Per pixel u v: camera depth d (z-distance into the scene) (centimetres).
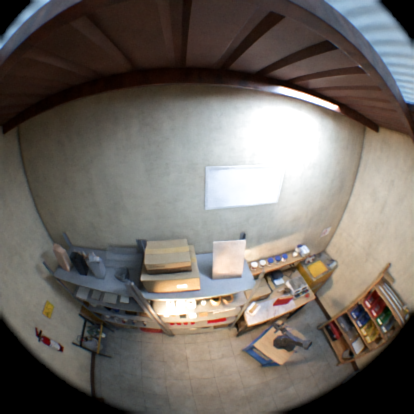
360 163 126.0
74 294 84.0
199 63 54.0
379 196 95.7
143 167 94.8
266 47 34.1
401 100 15.3
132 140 87.5
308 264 164.6
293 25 18.9
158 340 126.7
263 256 148.2
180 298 86.5
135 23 20.6
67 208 95.2
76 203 95.3
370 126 86.3
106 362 59.3
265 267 139.5
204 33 29.5
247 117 92.9
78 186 91.0
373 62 10.9
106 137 83.5
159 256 88.3
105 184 94.4
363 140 116.8
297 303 119.0
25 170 73.6
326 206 139.1
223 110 89.3
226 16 21.0
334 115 100.3
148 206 105.4
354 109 78.3
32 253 66.4
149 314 95.7
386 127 75.0
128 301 98.0
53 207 92.2
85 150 83.3
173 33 31.9
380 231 87.0
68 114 71.4
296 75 52.9
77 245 110.2
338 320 85.1
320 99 72.0
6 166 47.7
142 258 115.5
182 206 109.3
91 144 82.9
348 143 113.9
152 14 18.6
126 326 123.9
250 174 108.1
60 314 63.4
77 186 90.8
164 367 82.3
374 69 12.0
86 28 15.8
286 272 168.5
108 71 47.8
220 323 129.9
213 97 85.5
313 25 11.0
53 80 35.8
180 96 82.6
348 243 136.6
